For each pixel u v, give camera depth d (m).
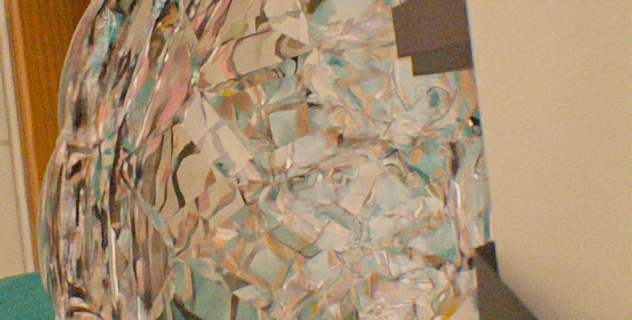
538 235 0.065
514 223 0.069
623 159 0.054
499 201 0.071
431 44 0.130
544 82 0.062
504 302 0.067
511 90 0.067
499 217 0.071
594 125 0.056
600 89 0.055
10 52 0.694
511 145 0.068
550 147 0.062
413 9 0.135
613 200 0.055
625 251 0.054
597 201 0.057
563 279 0.062
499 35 0.068
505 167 0.069
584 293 0.059
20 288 0.300
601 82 0.055
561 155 0.061
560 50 0.059
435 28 0.128
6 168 0.687
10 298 0.297
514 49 0.066
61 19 0.718
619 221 0.054
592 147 0.057
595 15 0.055
